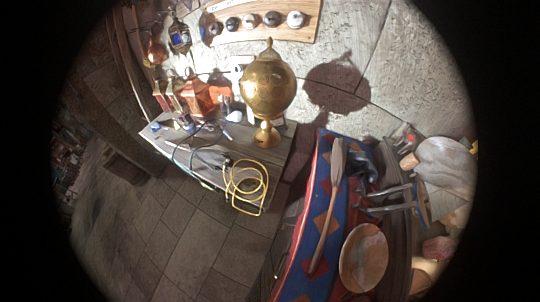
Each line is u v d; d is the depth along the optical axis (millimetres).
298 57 295
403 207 131
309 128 534
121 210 772
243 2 163
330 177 321
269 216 979
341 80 294
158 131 509
